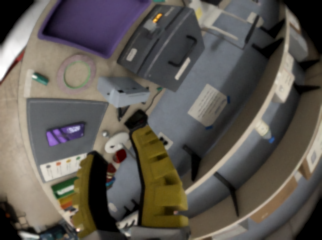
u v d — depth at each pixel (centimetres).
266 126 28.7
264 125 29.1
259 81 39.3
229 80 50.5
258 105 28.1
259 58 37.9
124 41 24.9
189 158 66.2
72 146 34.6
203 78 57.3
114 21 17.4
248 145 48.8
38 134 18.8
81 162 7.8
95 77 26.8
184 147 64.7
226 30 43.7
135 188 91.2
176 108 67.0
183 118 65.7
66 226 215.5
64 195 39.3
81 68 21.3
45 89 15.7
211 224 41.9
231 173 54.3
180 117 66.4
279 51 18.4
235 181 53.0
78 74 21.7
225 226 32.0
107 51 21.7
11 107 29.7
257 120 26.1
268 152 42.1
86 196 5.1
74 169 42.8
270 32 24.3
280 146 34.0
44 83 13.5
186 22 18.5
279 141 37.7
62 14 6.6
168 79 33.2
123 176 96.4
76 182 6.1
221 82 52.9
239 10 31.9
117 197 108.3
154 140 7.3
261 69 39.1
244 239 42.1
